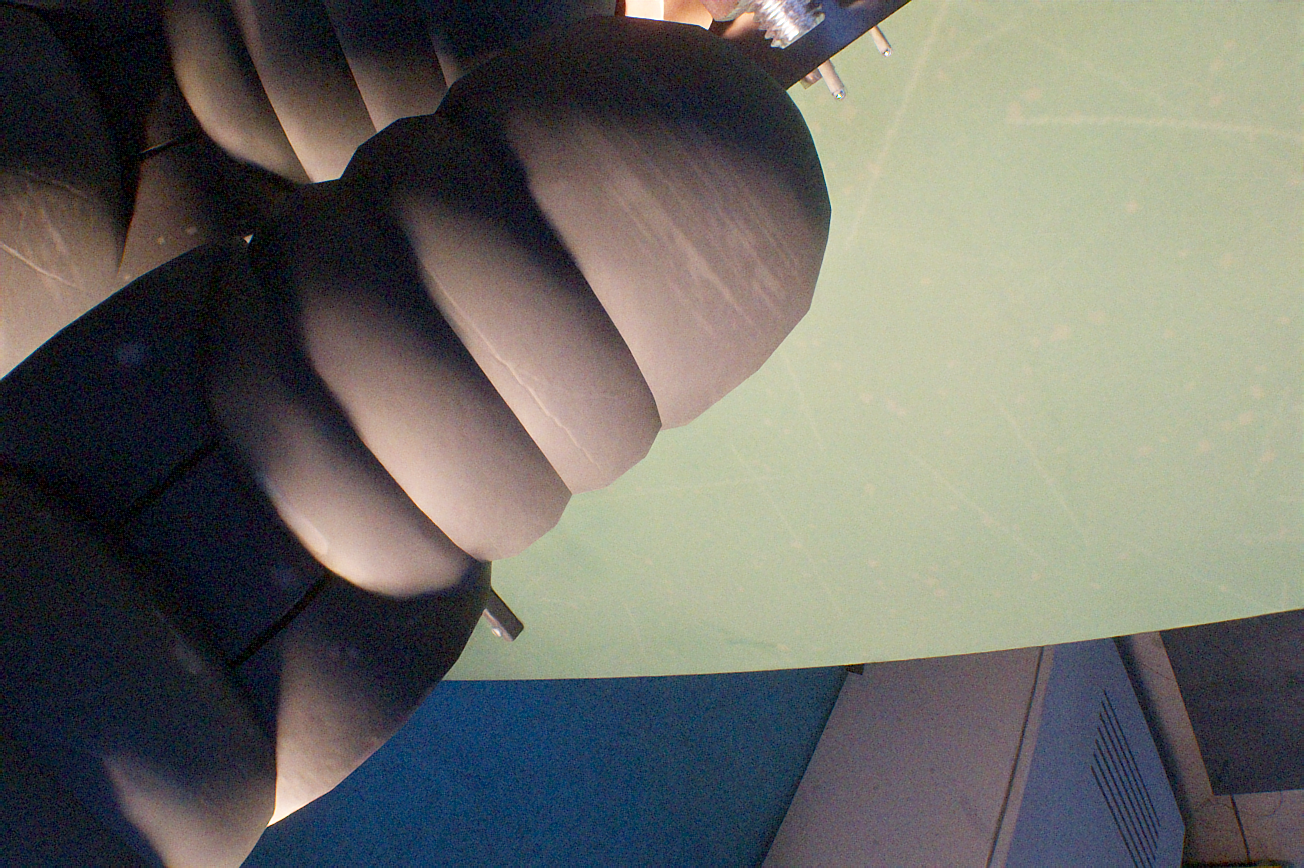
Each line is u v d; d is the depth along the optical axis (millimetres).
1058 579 243
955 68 172
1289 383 172
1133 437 203
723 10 89
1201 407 188
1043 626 257
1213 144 153
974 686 1015
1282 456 183
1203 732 1326
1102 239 178
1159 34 146
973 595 264
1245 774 1331
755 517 292
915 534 261
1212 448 193
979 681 1017
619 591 362
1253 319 169
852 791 990
